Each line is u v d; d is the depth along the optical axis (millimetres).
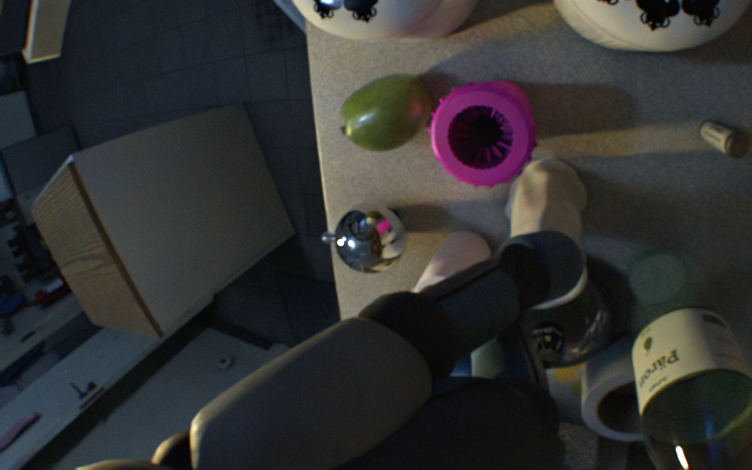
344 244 277
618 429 272
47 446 1365
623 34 122
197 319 2376
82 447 1407
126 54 1584
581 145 230
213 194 1273
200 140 1236
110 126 1925
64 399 1434
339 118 299
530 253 74
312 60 282
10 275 2630
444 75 248
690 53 168
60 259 1231
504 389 51
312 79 291
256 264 1881
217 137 1305
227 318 2293
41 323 2300
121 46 1573
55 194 953
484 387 51
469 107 173
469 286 64
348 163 316
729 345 137
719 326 150
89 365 1720
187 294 1136
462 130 200
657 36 113
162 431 1565
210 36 1332
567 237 81
